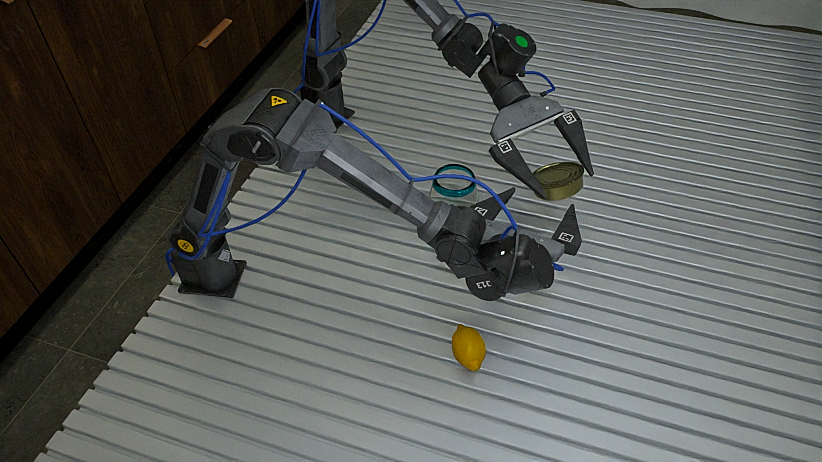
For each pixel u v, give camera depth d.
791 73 1.487
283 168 0.796
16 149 1.744
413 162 1.302
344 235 1.168
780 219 1.178
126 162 2.173
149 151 2.273
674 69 1.505
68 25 1.815
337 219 1.196
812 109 1.395
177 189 2.437
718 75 1.486
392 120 1.393
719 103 1.415
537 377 0.968
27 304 1.904
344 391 0.957
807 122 1.374
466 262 0.830
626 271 1.102
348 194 1.240
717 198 1.217
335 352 1.017
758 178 1.252
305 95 1.363
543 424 0.917
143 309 2.063
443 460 0.884
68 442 0.910
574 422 0.931
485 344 1.008
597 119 1.384
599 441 0.899
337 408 0.939
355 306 1.061
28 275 1.883
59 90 1.837
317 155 0.786
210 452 0.907
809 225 1.167
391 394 0.953
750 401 0.936
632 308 1.050
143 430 0.934
